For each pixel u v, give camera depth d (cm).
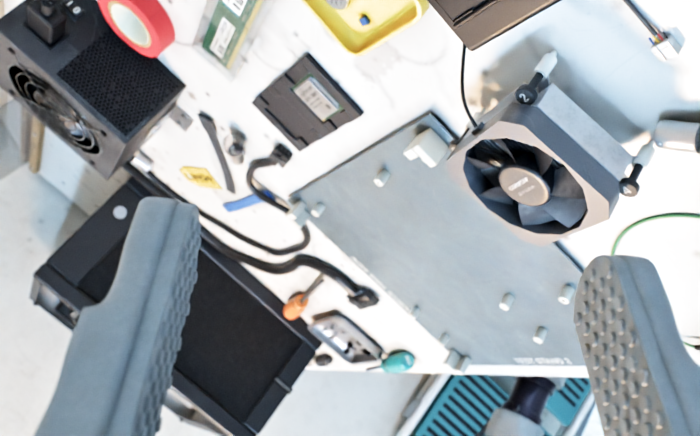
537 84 35.0
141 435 10.2
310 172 63.4
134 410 9.8
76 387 9.9
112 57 61.8
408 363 83.7
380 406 153.0
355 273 75.5
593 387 13.9
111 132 60.6
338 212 65.1
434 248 59.4
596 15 33.2
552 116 34.5
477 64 40.4
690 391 11.6
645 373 12.0
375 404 152.5
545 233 39.5
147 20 55.5
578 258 49.2
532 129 33.9
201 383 91.4
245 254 92.9
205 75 61.0
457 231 55.0
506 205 41.3
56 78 59.2
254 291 97.2
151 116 62.5
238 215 83.1
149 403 10.4
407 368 83.6
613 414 12.9
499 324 63.2
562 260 49.6
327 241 73.3
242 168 71.8
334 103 51.4
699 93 33.2
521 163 36.6
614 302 13.4
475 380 156.7
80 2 61.5
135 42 59.8
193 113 68.5
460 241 55.9
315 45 48.2
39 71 59.4
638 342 12.5
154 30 56.1
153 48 58.7
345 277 77.2
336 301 85.9
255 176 71.4
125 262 11.8
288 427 142.0
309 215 69.0
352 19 43.4
